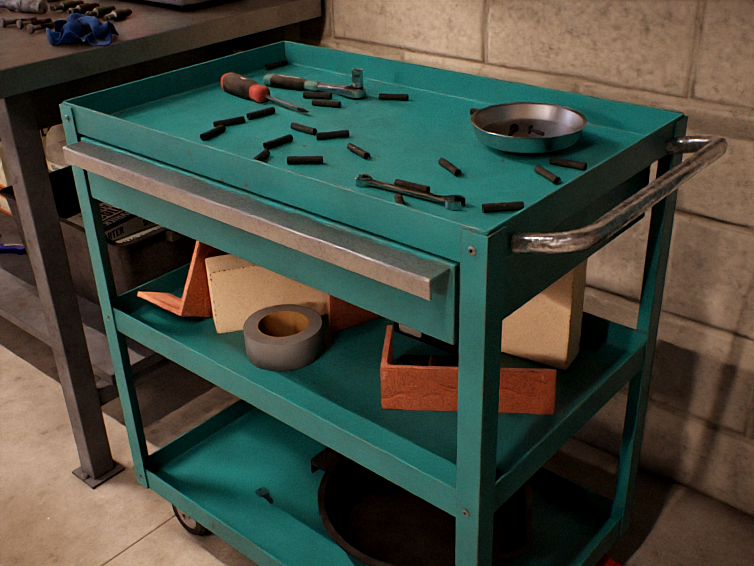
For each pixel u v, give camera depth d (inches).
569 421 45.31
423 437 46.40
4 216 99.47
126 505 69.63
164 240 74.94
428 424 47.37
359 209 37.54
